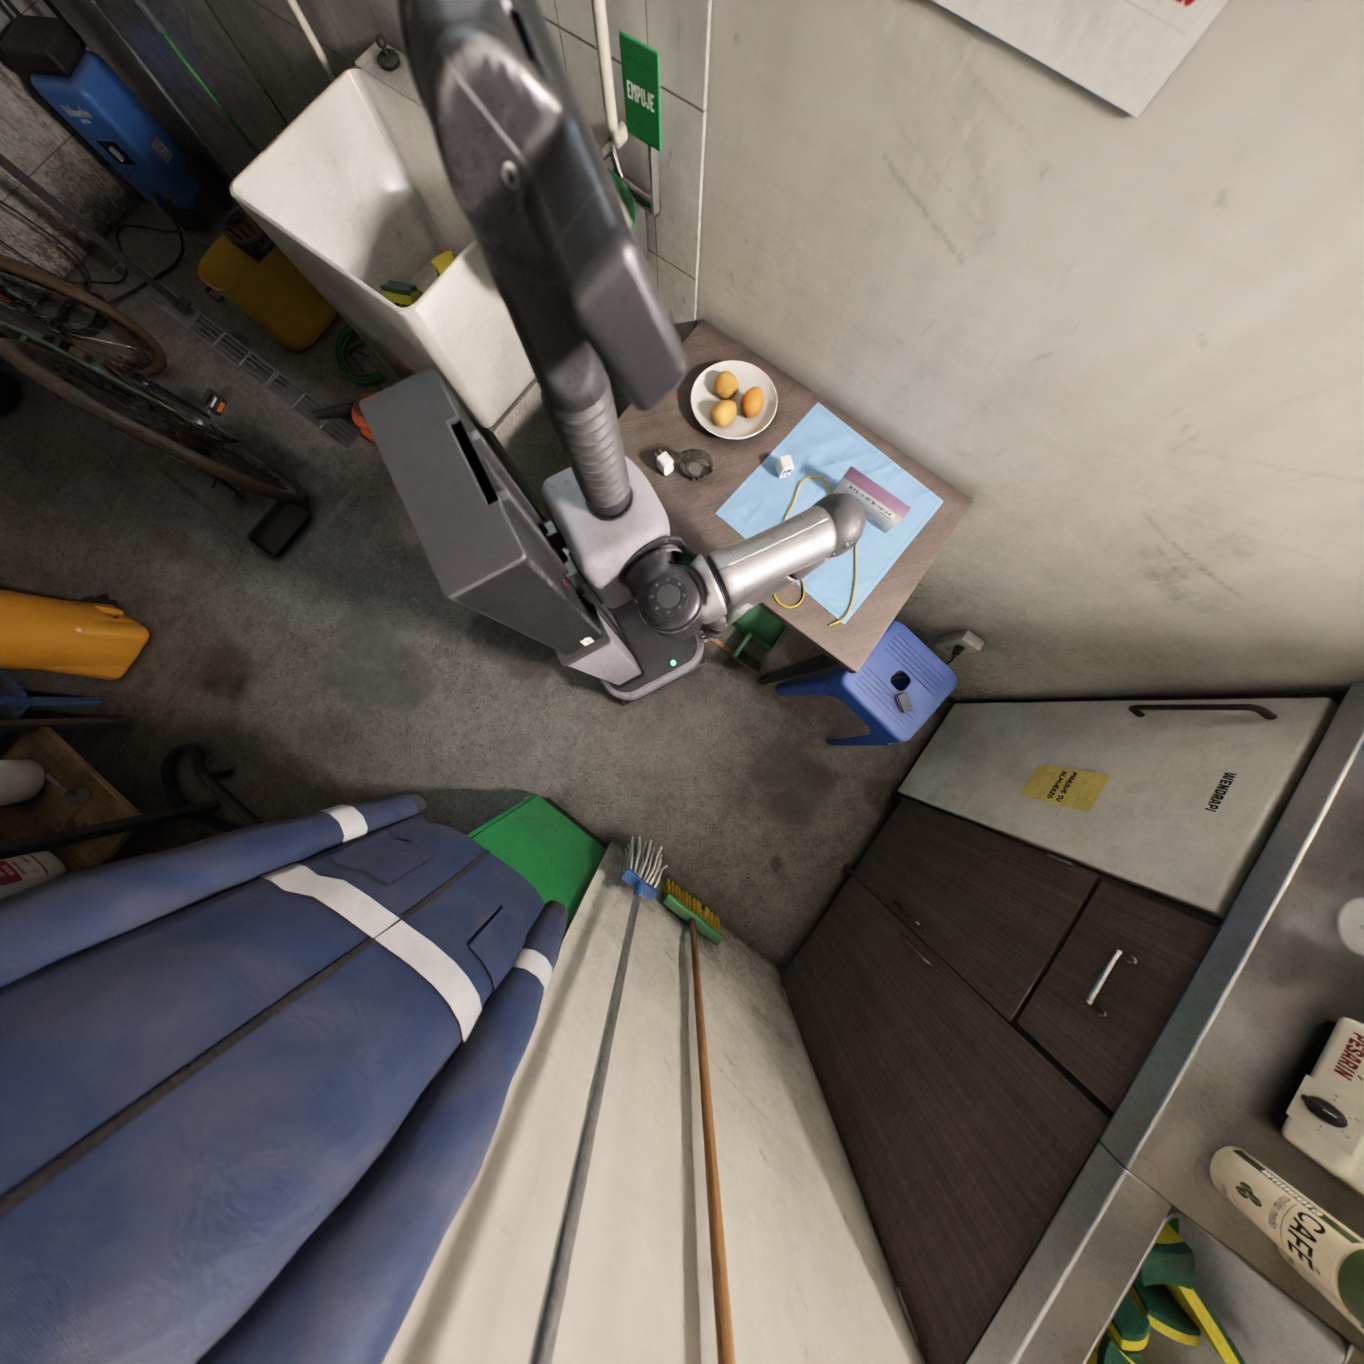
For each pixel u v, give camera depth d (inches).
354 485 58.77
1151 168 12.79
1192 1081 18.02
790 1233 20.88
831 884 52.75
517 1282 13.11
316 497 58.60
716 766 54.50
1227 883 21.00
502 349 30.31
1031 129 13.65
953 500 27.56
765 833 53.52
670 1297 15.35
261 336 61.61
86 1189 8.04
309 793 54.37
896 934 37.90
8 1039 9.20
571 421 10.69
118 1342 7.04
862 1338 18.50
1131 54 11.40
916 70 14.14
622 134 21.30
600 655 25.74
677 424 28.26
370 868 20.18
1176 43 10.87
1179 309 14.85
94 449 60.16
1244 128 11.29
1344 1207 17.38
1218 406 16.27
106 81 50.19
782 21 15.11
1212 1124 17.81
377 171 29.45
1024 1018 24.99
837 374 26.27
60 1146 8.30
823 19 14.47
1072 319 16.98
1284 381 14.61
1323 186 11.24
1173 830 24.46
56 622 48.20
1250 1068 18.06
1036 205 15.00
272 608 57.22
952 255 17.75
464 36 4.43
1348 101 10.14
